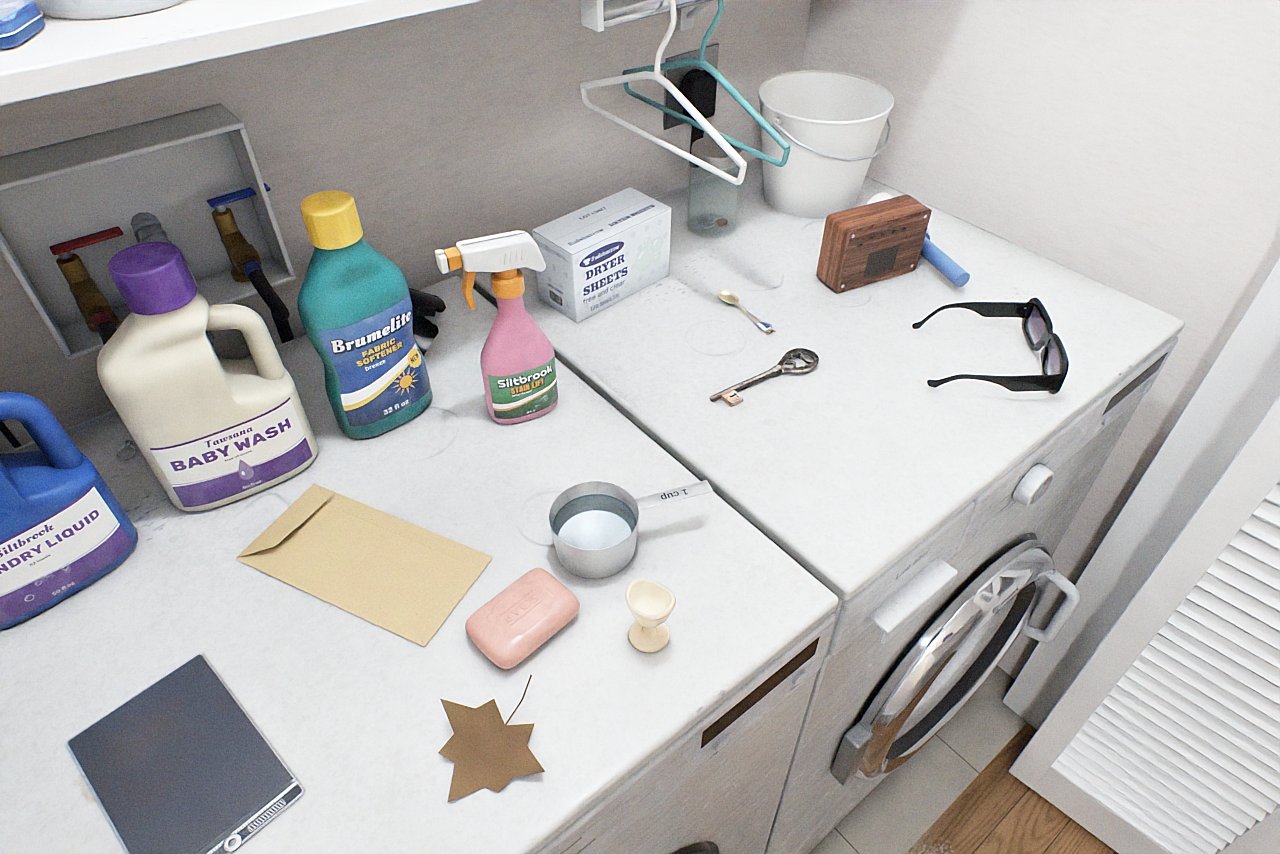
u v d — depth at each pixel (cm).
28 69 52.6
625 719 66.5
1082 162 117.9
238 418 78.0
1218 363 108.8
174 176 92.2
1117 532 132.5
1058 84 115.8
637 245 106.9
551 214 130.8
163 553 78.8
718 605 74.6
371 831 60.1
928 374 99.0
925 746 165.6
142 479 86.0
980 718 170.1
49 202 85.9
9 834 59.8
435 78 106.1
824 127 114.6
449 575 76.6
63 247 85.9
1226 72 99.8
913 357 101.4
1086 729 139.8
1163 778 133.4
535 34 111.8
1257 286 107.3
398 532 80.5
